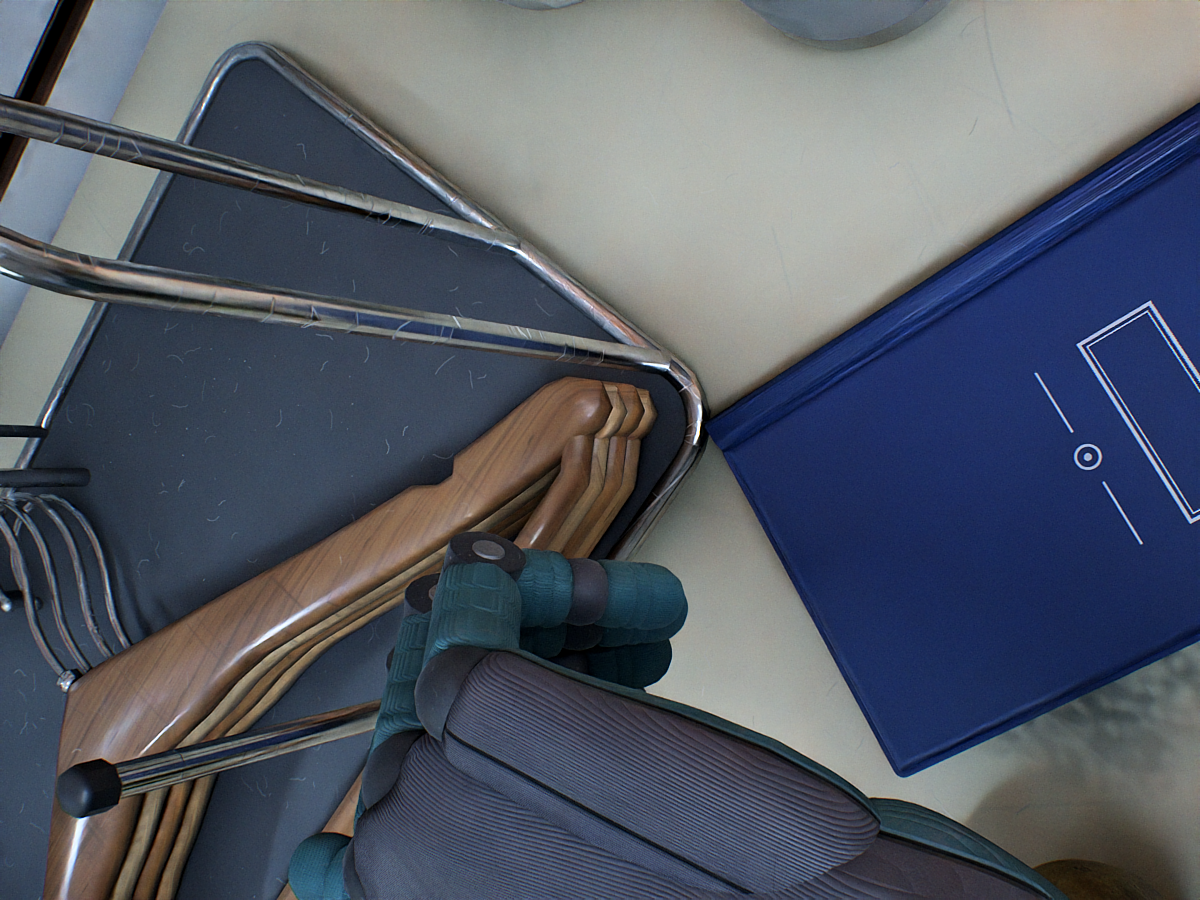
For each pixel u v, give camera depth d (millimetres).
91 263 213
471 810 182
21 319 579
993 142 363
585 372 415
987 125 364
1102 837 346
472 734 179
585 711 178
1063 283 331
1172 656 338
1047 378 333
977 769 363
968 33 367
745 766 172
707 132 409
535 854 178
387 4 475
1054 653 331
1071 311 330
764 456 373
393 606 446
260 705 472
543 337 334
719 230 406
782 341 395
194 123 504
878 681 354
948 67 370
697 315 409
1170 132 319
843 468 360
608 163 427
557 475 388
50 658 477
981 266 342
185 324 508
